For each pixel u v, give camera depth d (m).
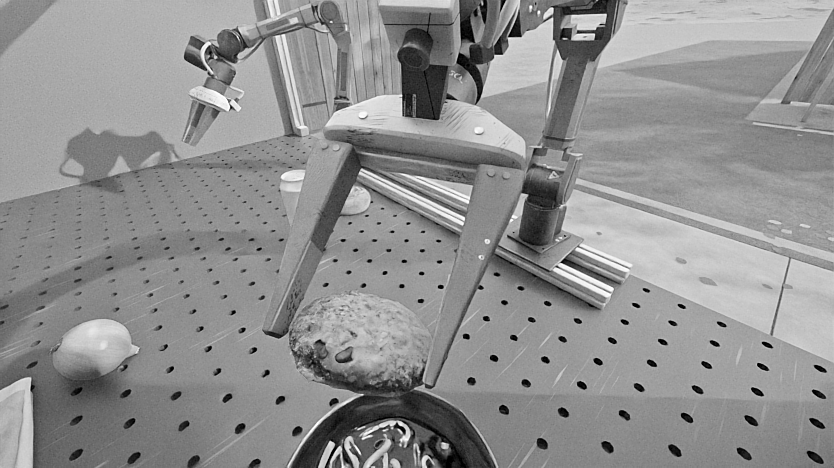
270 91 1.327
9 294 0.607
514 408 0.399
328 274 0.625
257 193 0.941
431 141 0.188
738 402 0.396
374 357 0.144
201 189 0.978
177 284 0.615
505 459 0.353
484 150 0.182
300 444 0.305
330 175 0.193
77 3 0.905
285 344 0.491
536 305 0.540
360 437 0.332
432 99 0.188
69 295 0.599
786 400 0.396
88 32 0.939
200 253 0.698
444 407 0.333
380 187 0.900
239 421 0.397
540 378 0.431
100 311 0.562
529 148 0.561
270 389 0.430
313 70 3.639
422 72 0.183
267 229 0.772
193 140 0.871
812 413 0.382
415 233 0.735
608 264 0.577
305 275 0.177
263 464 0.357
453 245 0.691
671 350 0.459
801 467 0.338
